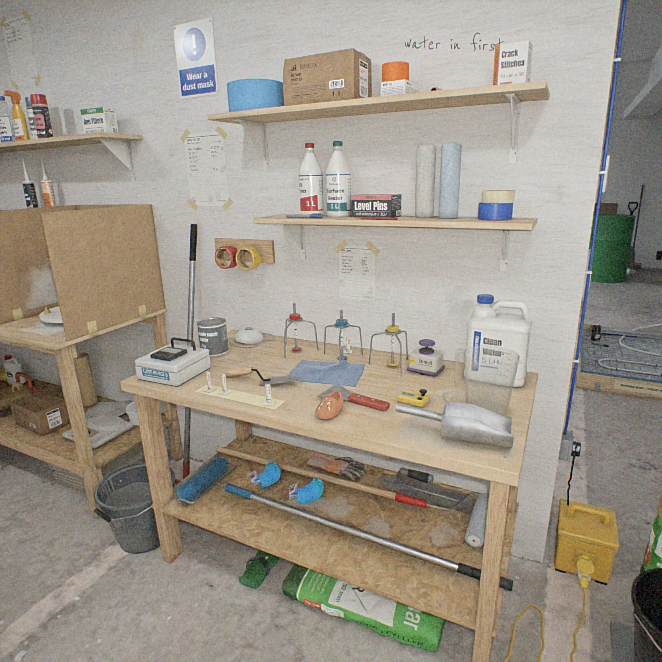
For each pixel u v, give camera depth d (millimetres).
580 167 1383
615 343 3999
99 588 1751
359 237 1760
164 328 2351
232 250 1959
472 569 1429
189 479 1845
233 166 1915
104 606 1674
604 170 1372
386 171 1644
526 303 1562
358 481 1913
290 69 1502
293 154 1782
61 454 2182
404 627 1481
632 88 5060
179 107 1950
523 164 1448
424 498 1799
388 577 1446
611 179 7276
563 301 1509
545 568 1794
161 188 2117
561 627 1553
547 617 1591
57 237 1774
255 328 2106
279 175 1834
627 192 7231
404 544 1531
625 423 2818
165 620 1617
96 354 2682
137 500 2080
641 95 5127
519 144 1437
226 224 2014
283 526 1673
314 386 1544
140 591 1736
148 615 1637
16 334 1963
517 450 1157
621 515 2059
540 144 1412
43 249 2253
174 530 1858
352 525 1669
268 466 1916
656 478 2300
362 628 1574
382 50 1534
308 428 1302
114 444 2258
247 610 1651
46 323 2110
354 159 1682
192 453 2552
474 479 1836
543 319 1553
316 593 1614
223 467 1961
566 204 1427
